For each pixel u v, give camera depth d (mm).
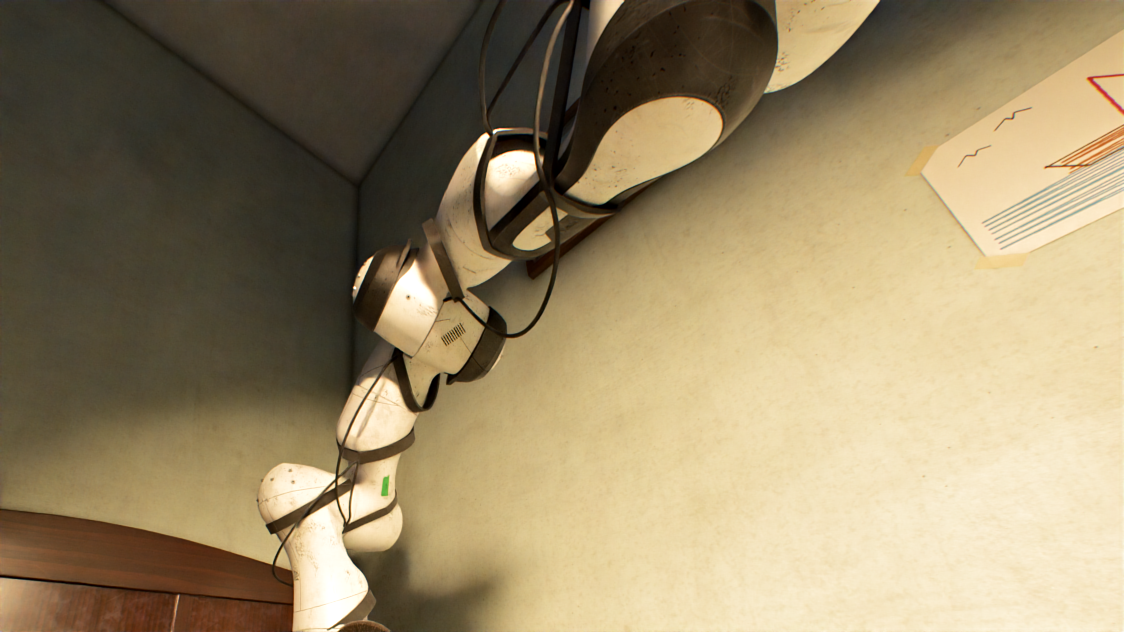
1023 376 545
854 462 648
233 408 1611
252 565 1423
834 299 706
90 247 1464
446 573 1266
